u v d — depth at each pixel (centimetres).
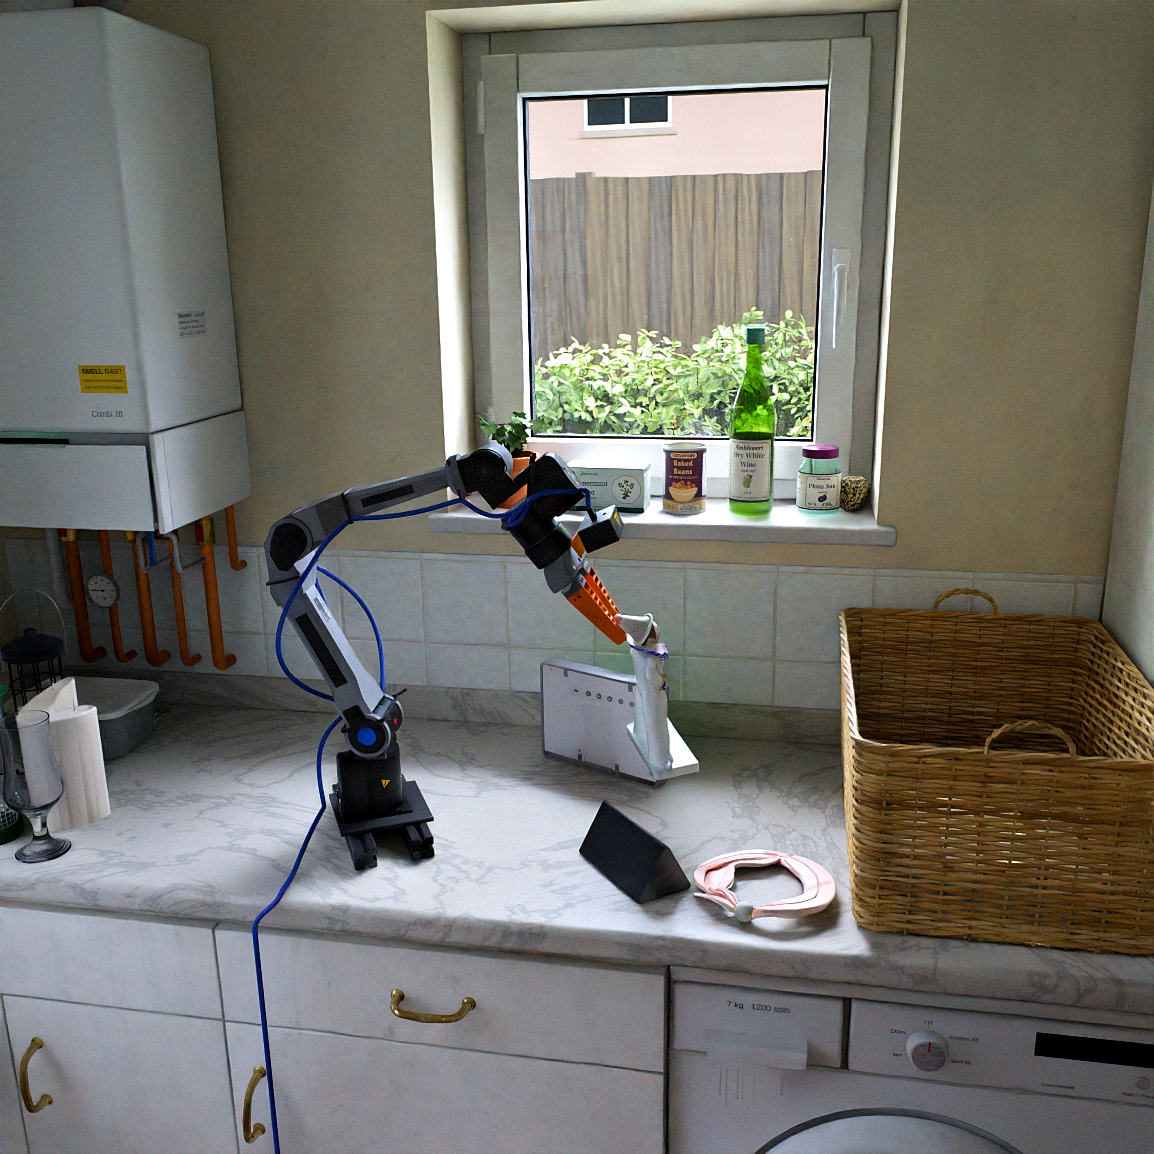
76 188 157.0
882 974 130.3
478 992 144.6
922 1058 133.7
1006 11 156.0
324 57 175.1
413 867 151.2
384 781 156.7
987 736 177.4
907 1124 136.9
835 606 182.1
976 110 160.0
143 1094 160.0
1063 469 170.6
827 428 191.1
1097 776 123.5
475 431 205.5
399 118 175.4
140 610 200.7
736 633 186.4
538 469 143.6
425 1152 153.2
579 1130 147.3
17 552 208.6
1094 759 122.7
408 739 192.2
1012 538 174.7
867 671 178.9
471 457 143.2
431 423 187.6
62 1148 165.9
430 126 174.8
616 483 188.5
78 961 155.8
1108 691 159.4
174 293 169.7
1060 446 169.8
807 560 181.8
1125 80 155.5
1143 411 156.7
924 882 131.4
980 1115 137.0
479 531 188.4
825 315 186.3
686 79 180.7
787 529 178.5
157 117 163.5
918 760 126.8
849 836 143.3
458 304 192.4
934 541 177.1
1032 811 126.1
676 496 187.1
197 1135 160.2
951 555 177.2
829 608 182.4
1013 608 176.8
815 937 134.3
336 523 147.4
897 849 130.9
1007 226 163.2
